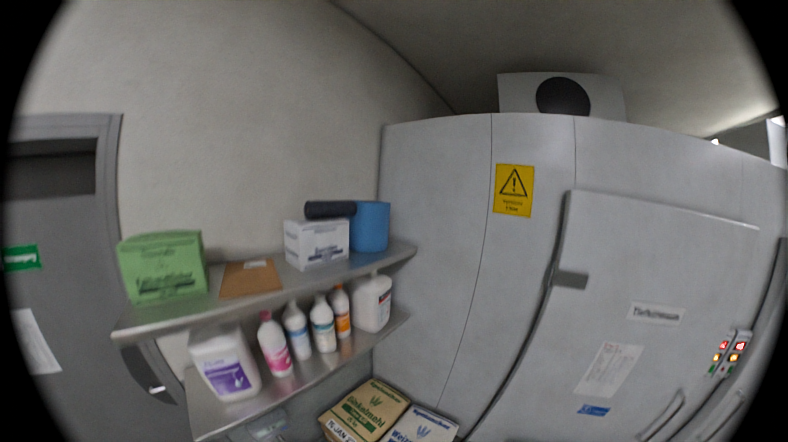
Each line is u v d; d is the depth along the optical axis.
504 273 0.684
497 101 1.429
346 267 0.586
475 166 0.730
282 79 0.508
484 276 0.736
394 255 0.748
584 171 0.466
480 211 0.734
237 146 0.449
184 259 0.241
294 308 0.537
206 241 0.403
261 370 0.432
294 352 0.523
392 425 0.786
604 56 0.439
